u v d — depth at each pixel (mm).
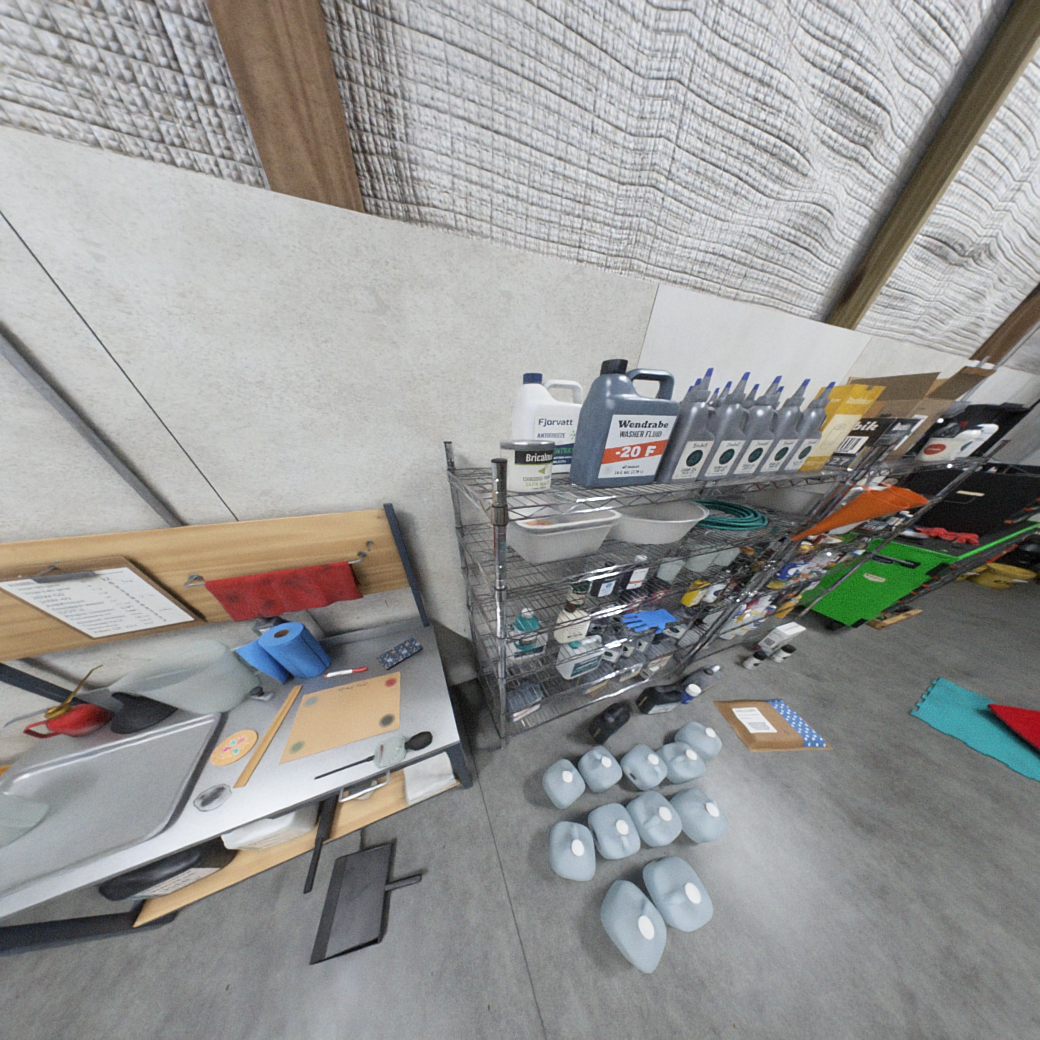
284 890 956
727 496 1415
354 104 481
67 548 591
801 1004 777
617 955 846
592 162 622
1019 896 960
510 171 588
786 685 1728
